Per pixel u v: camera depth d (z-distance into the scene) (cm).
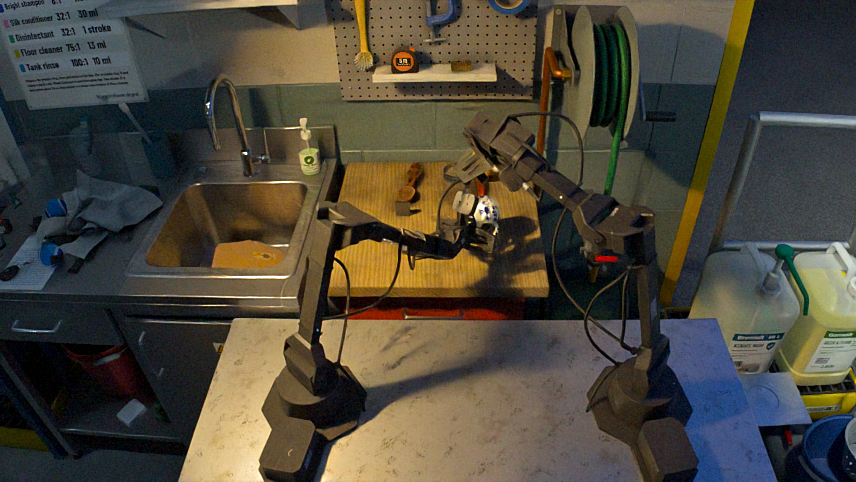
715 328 138.0
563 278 219.4
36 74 168.6
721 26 157.8
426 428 119.7
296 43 164.6
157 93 174.5
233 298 141.4
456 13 156.2
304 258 151.4
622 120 141.2
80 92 172.9
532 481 110.3
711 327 138.3
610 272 217.1
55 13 156.4
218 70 169.8
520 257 153.4
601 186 193.3
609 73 137.3
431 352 134.7
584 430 118.5
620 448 115.0
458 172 120.8
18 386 174.3
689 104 173.6
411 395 125.9
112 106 177.1
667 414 115.7
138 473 199.0
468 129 109.7
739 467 110.3
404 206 165.1
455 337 137.9
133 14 138.7
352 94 171.9
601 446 115.5
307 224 161.2
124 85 171.7
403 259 153.5
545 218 202.2
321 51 166.1
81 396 201.6
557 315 197.5
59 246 156.6
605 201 104.9
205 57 167.2
